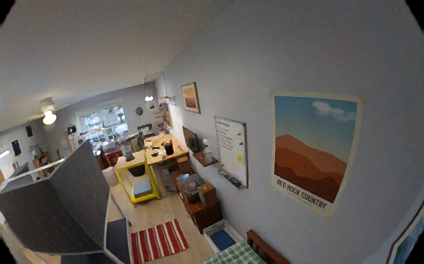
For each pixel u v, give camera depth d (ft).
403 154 0.475
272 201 2.797
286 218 2.454
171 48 4.712
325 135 1.510
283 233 2.584
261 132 2.675
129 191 9.123
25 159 5.035
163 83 10.177
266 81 2.214
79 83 4.996
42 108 3.918
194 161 7.786
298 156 1.997
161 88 11.492
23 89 1.628
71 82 4.222
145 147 8.448
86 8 1.041
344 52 0.962
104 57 3.448
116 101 13.283
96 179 4.243
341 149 1.315
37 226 1.142
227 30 2.597
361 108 0.980
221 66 3.222
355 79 0.959
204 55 3.763
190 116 6.287
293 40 1.506
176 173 7.726
